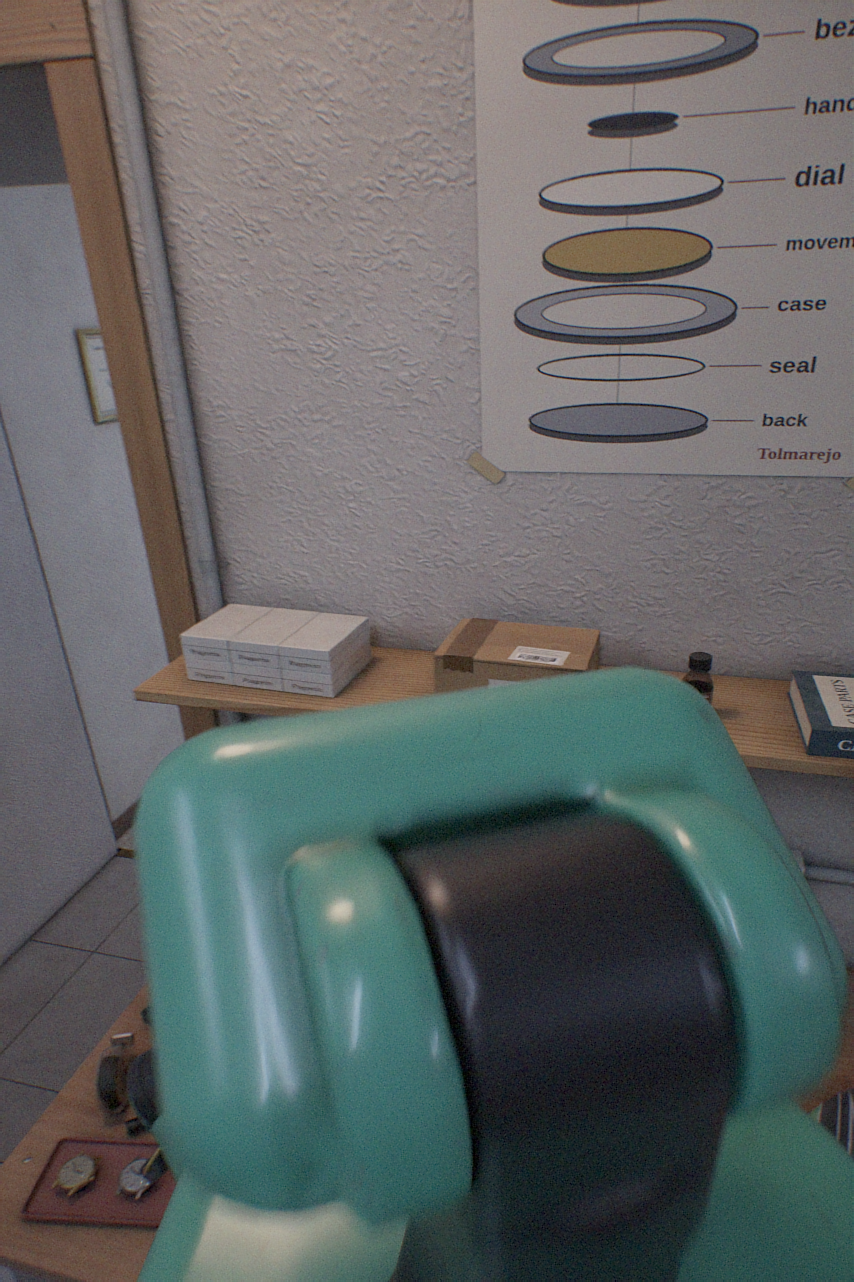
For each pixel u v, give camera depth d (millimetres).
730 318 849
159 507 1115
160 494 1106
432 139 843
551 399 930
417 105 832
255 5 827
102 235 964
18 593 2224
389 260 906
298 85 850
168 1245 215
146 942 138
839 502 906
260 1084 117
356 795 143
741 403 883
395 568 1079
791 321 836
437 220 876
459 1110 102
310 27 824
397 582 1088
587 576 1018
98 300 1002
